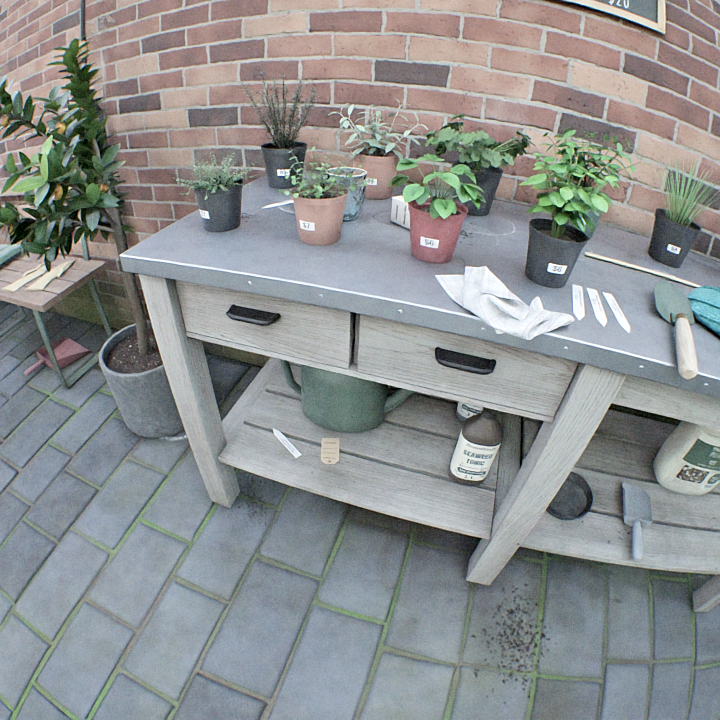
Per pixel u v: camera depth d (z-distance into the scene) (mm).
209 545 1100
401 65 908
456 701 781
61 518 1103
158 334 817
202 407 945
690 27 548
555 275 614
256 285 636
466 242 760
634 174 868
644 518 891
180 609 940
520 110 885
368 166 892
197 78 1068
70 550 1023
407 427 1184
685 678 693
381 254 695
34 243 923
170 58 1041
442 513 951
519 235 816
